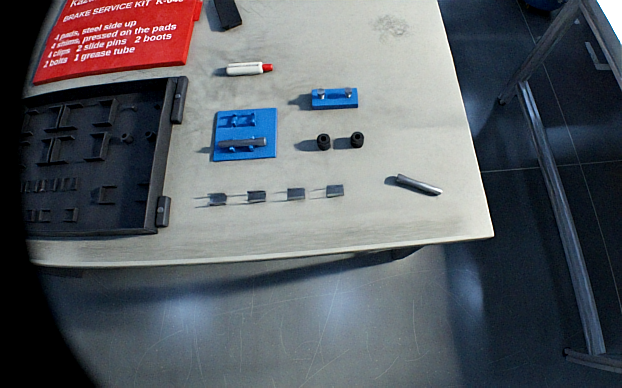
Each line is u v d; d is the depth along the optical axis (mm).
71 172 501
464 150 581
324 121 581
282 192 524
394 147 572
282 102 590
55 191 484
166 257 469
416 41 672
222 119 561
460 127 599
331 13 685
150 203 467
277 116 578
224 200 510
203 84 592
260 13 671
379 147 570
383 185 543
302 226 506
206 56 618
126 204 491
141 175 512
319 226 508
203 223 494
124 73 589
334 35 661
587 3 981
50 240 455
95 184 498
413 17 699
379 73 632
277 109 583
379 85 621
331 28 668
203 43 630
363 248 500
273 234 497
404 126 590
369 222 517
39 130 524
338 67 630
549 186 1298
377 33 672
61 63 572
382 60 645
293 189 518
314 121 580
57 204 477
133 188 502
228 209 506
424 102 614
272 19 666
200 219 496
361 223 515
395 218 523
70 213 474
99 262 454
